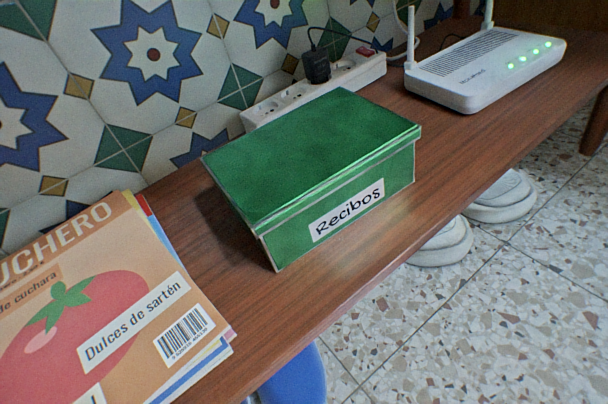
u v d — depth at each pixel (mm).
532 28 614
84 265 368
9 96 388
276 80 585
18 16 362
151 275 339
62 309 331
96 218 424
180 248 399
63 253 389
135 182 522
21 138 412
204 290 349
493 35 550
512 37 533
